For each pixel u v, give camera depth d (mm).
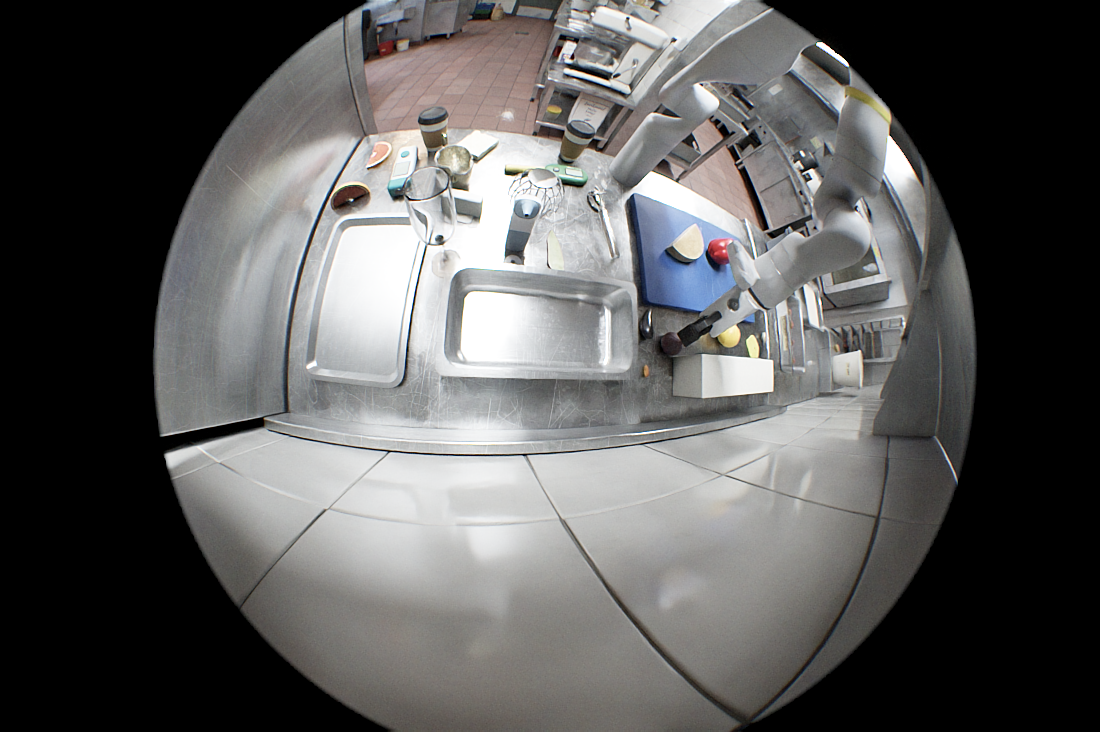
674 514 174
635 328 428
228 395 117
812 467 193
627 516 180
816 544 76
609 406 476
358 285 335
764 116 1832
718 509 168
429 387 377
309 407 294
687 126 304
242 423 170
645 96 928
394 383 341
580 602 87
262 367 207
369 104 252
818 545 74
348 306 328
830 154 1127
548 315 445
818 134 1117
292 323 284
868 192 72
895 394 160
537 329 437
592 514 186
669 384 525
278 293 235
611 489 236
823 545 71
